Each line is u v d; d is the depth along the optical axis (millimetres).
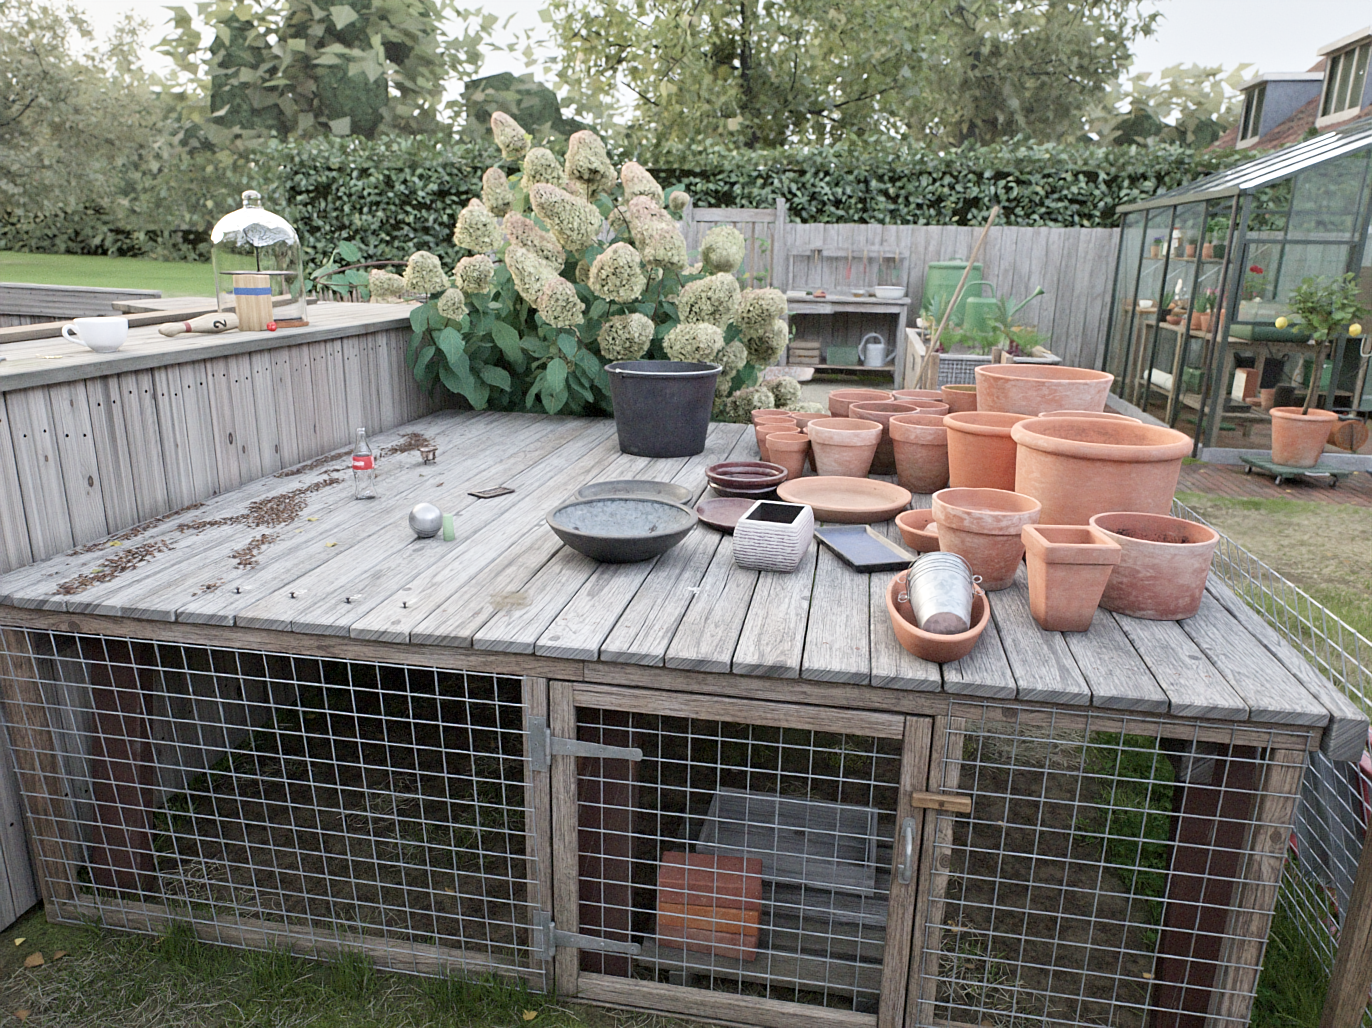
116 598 1674
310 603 1670
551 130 35547
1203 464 6382
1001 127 24884
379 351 3145
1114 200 10959
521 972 1740
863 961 1787
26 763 1801
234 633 1642
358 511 2247
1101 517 1798
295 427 2705
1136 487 1841
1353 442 6583
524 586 1785
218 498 2332
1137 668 1475
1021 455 1977
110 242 34320
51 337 2398
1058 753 2623
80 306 4021
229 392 2404
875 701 1470
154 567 1835
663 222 3618
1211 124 30287
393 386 3255
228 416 2407
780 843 2102
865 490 2452
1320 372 6341
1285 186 10415
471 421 3416
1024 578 1877
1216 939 1596
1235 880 1440
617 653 1507
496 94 34612
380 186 12214
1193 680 1438
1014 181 11095
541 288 3219
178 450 2235
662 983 1706
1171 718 1397
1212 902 1592
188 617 1629
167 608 1633
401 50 37543
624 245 3127
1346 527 4919
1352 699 2927
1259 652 1545
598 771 1754
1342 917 1870
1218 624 1661
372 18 33482
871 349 9535
